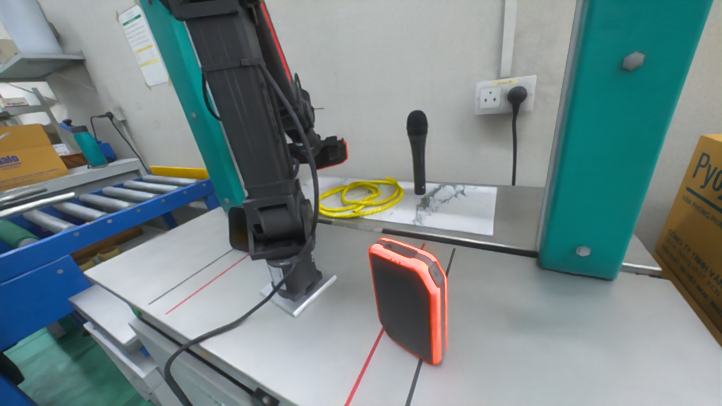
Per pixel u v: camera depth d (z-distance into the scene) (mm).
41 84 1879
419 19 614
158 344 471
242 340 299
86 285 880
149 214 1029
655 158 245
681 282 440
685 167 510
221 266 443
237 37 235
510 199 534
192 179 1238
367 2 650
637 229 589
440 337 228
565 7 494
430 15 600
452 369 240
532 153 622
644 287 296
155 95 1260
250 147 278
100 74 1422
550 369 229
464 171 716
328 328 299
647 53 220
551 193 309
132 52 1200
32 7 1278
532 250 381
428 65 646
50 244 805
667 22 208
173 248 524
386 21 649
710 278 380
